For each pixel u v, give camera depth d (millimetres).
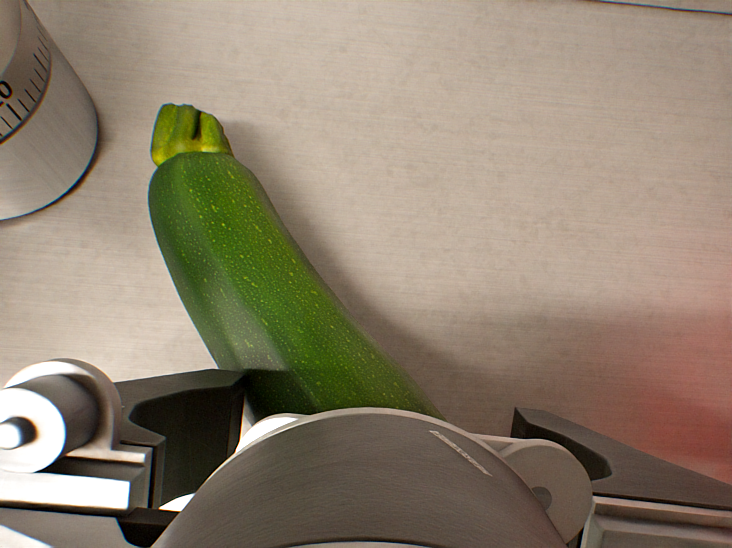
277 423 105
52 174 227
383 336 239
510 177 256
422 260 246
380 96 259
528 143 260
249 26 260
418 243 248
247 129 251
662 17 278
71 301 232
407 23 266
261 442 94
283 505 63
